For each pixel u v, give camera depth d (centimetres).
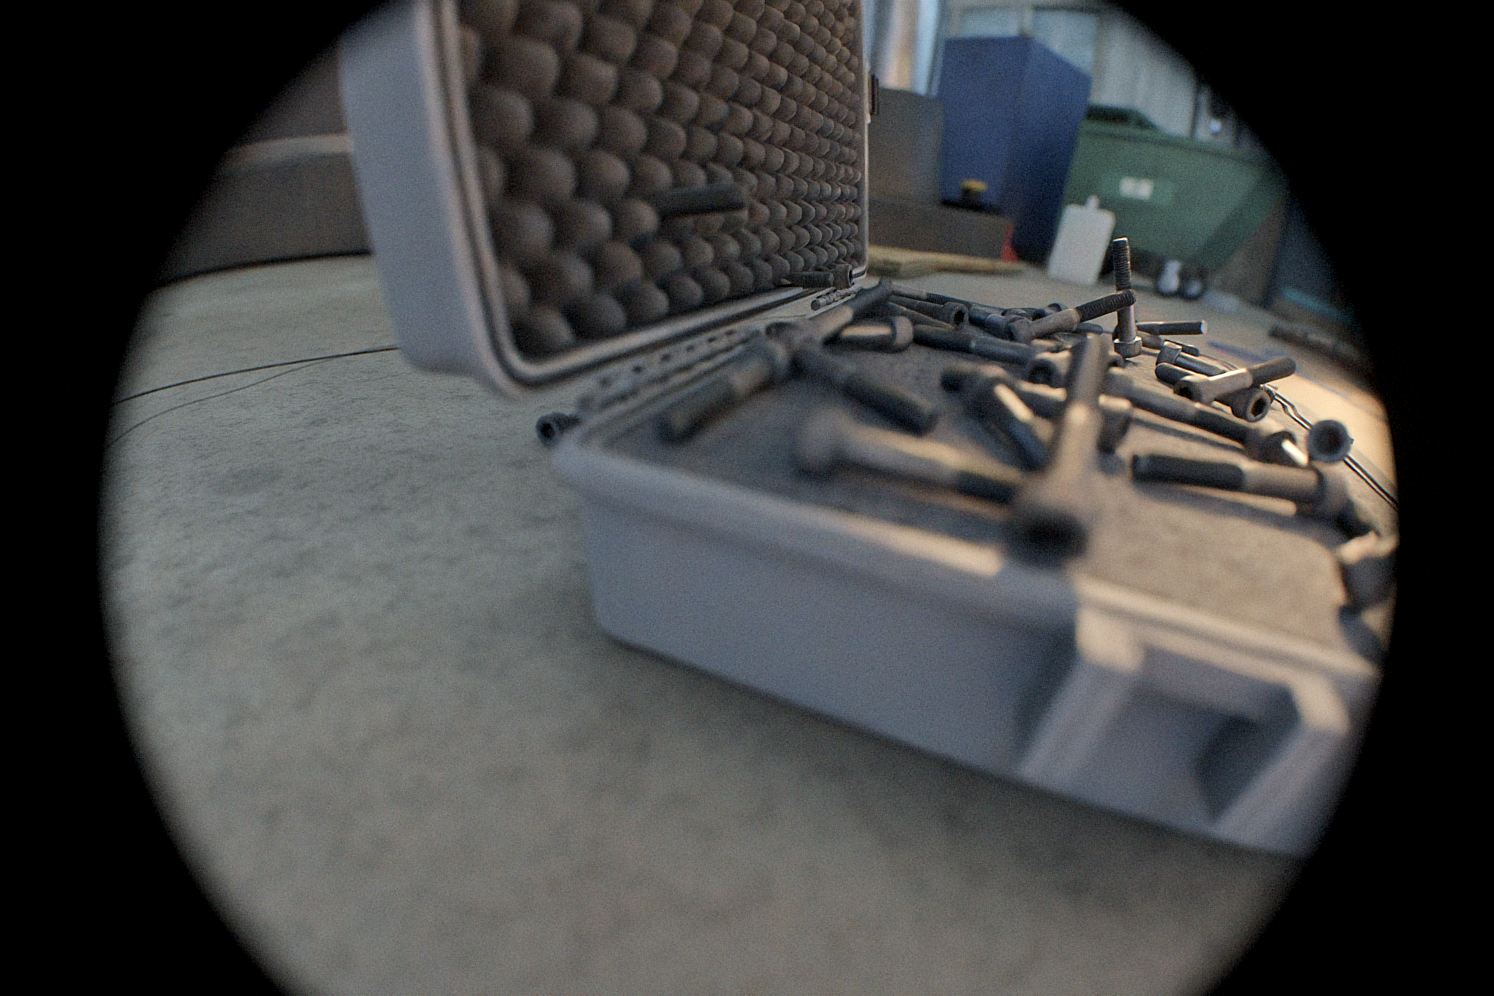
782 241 30.6
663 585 14.4
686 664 15.8
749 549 12.7
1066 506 10.1
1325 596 11.2
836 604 12.6
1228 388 22.9
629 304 19.1
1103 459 16.9
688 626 14.8
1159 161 188.6
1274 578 11.6
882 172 169.5
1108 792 12.4
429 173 10.7
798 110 30.4
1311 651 9.3
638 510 13.4
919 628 12.1
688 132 20.7
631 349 17.9
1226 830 9.3
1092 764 12.1
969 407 18.6
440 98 10.2
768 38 24.7
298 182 77.0
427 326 13.4
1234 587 11.2
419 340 13.7
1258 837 11.4
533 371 13.8
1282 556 12.6
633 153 17.5
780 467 14.0
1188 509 14.4
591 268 17.4
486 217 13.2
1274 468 14.8
